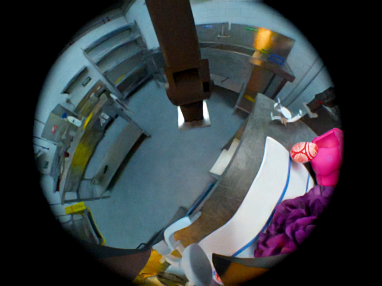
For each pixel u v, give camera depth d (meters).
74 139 0.498
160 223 0.788
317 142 0.088
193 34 0.055
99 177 0.929
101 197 0.831
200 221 0.134
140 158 1.224
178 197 0.918
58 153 0.769
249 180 0.150
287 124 0.172
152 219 0.820
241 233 0.101
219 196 0.151
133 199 0.971
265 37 0.353
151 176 1.082
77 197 1.004
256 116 0.206
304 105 0.165
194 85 0.102
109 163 1.040
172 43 0.062
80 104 1.082
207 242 0.106
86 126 0.468
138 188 1.034
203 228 0.126
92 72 0.973
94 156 1.511
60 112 0.557
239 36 0.535
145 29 0.899
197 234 0.121
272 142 0.166
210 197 0.154
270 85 0.828
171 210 0.856
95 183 0.847
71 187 0.363
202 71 0.088
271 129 0.181
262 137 0.180
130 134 1.166
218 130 1.176
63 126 0.639
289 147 0.148
